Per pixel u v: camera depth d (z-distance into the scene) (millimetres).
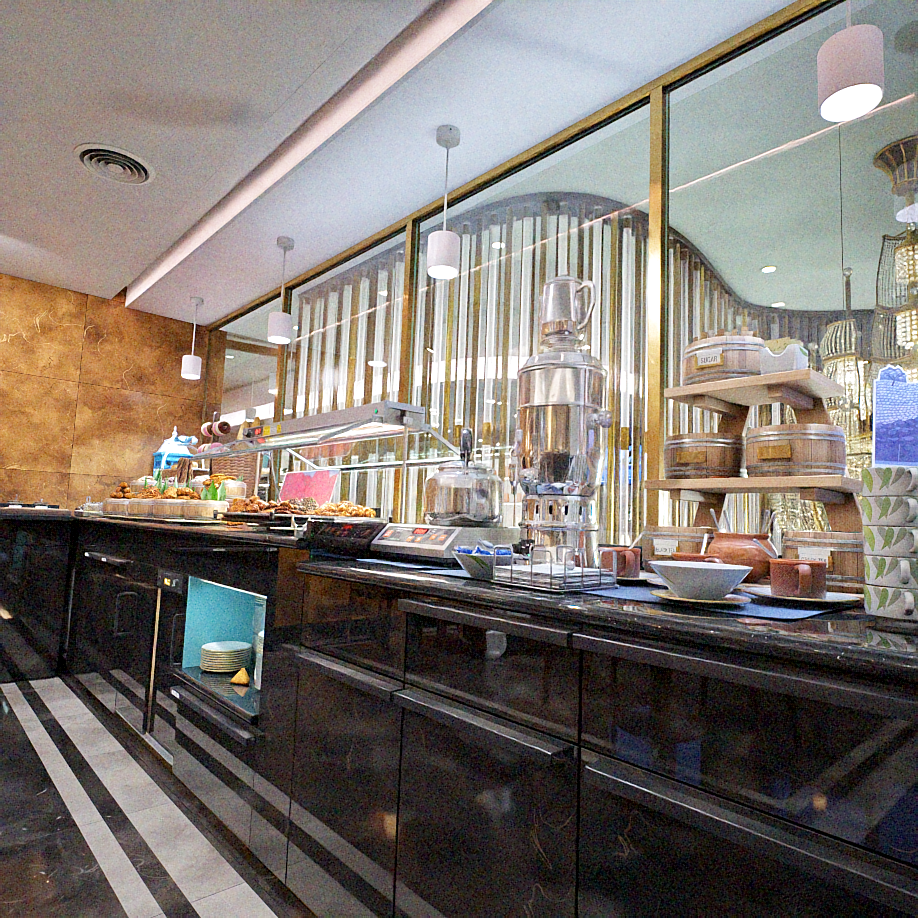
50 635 3549
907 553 827
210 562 2126
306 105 2141
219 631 2332
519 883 1021
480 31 1750
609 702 928
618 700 917
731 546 1228
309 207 2791
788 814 736
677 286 2965
